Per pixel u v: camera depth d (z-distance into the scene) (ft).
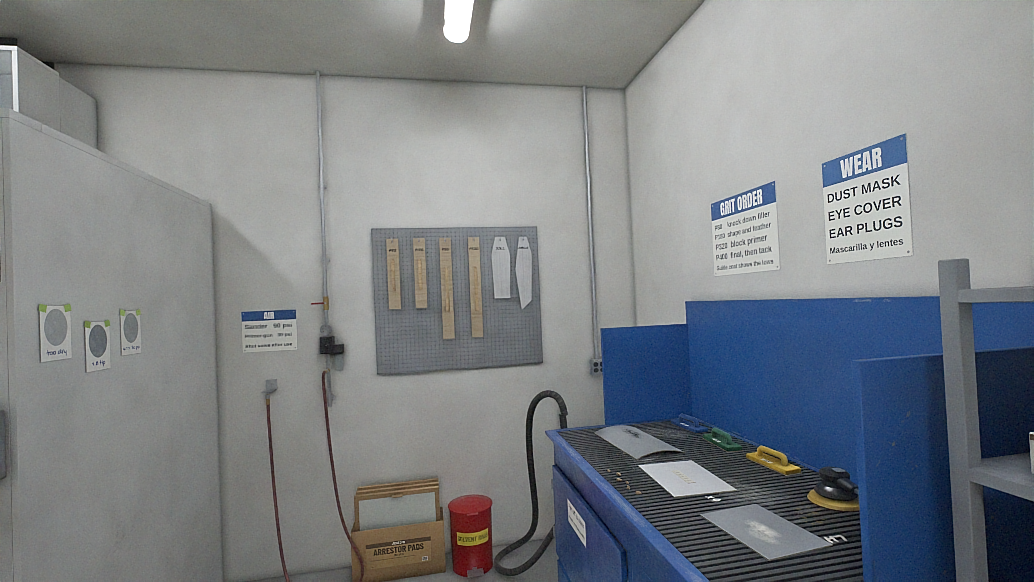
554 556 9.362
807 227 5.745
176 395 7.506
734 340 7.033
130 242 6.495
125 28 7.658
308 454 9.236
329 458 9.307
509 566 9.077
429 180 9.815
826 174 5.436
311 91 9.415
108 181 6.092
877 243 4.856
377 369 9.457
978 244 3.974
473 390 9.880
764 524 4.307
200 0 7.060
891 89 4.654
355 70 9.326
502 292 9.869
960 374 2.951
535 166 10.257
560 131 10.385
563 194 10.362
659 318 9.524
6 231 4.635
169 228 7.500
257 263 9.146
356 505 8.805
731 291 7.232
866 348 4.911
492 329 9.919
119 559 6.008
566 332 10.297
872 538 3.188
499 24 8.000
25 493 4.672
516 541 9.530
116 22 7.493
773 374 6.260
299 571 9.152
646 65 9.636
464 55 8.945
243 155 9.147
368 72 9.427
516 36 8.383
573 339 10.323
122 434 6.164
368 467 9.443
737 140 6.953
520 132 10.212
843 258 5.259
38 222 4.962
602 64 9.520
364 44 8.425
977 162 3.958
